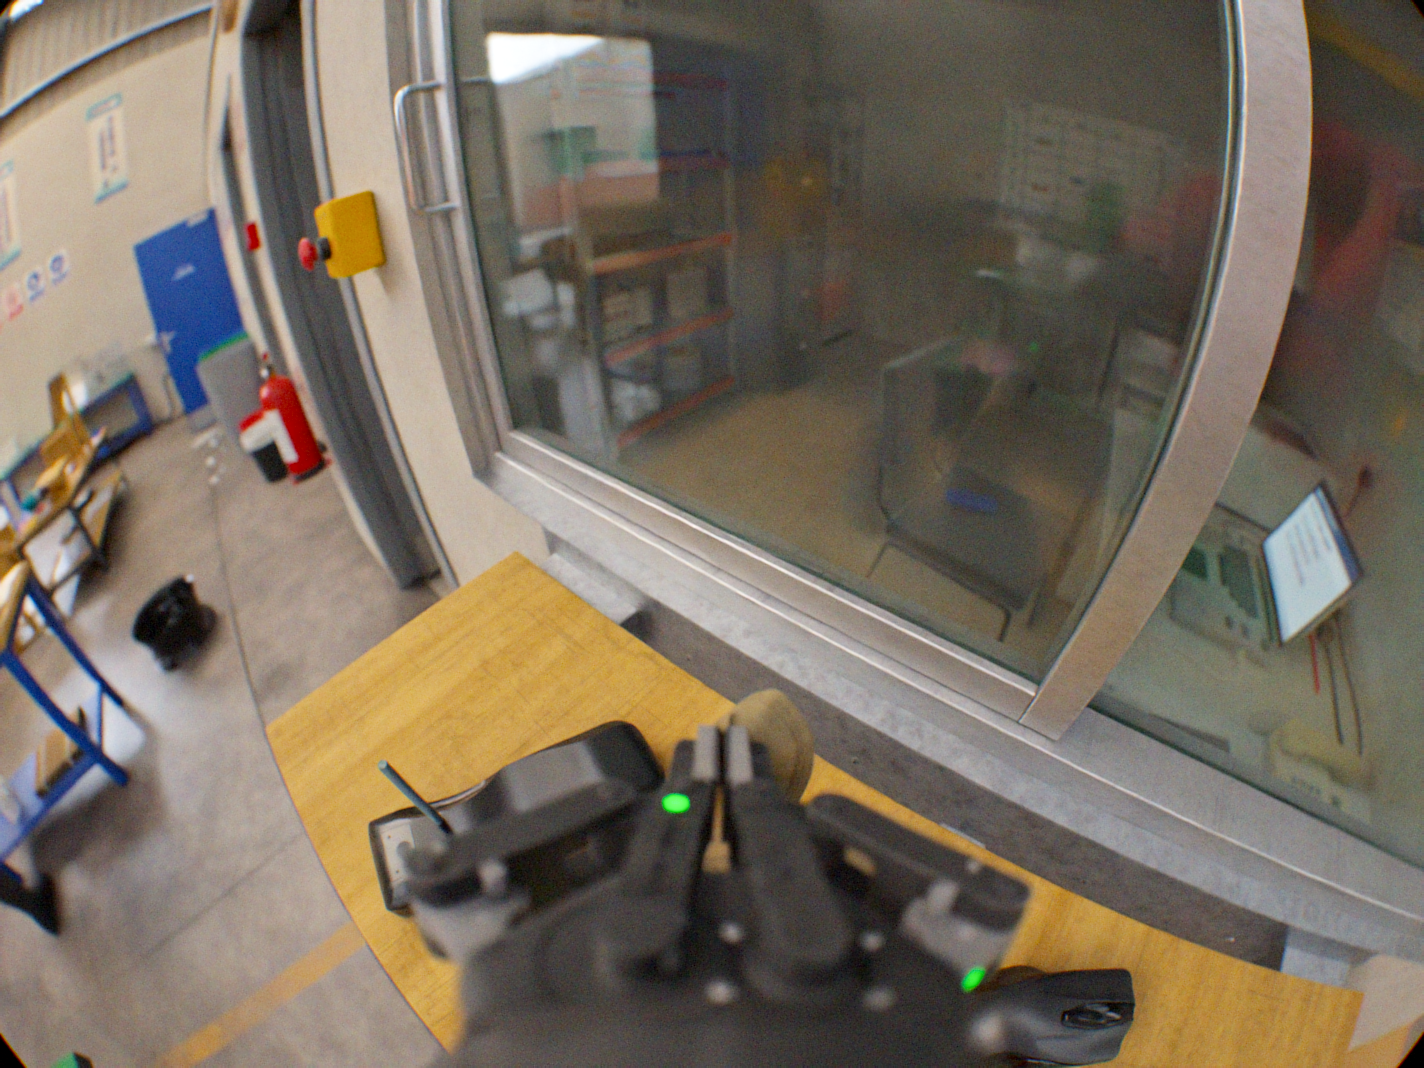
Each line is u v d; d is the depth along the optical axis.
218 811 1.033
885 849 0.096
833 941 0.062
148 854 0.815
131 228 2.822
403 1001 0.751
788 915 0.069
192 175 3.192
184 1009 0.471
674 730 0.337
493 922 0.075
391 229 0.432
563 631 0.408
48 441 1.902
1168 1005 0.136
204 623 1.617
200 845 0.920
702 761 0.138
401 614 1.751
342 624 1.705
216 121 1.385
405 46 0.298
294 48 0.720
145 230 3.003
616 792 0.115
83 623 1.570
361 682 0.362
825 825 0.110
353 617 1.735
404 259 0.442
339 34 0.318
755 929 0.074
